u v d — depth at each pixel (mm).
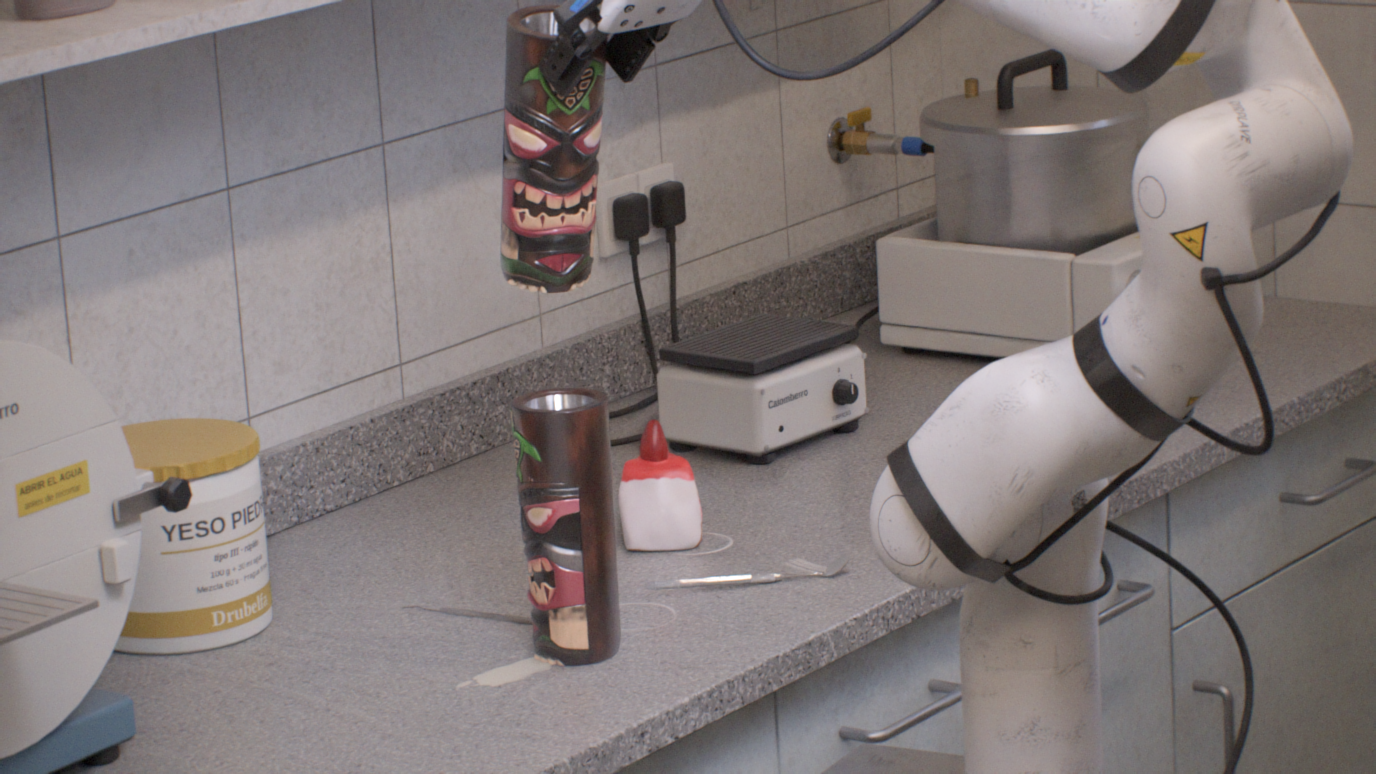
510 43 2890
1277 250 4055
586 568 3028
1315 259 4031
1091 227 3847
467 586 3267
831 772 2992
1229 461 3596
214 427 3201
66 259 3244
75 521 2820
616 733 2898
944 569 2641
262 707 3000
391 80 3542
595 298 3810
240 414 3429
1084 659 2723
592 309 3808
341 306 3519
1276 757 3770
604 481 3025
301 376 3486
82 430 2816
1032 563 2709
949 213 3890
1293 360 3811
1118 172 3858
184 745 2927
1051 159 3820
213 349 3393
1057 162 3822
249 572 3154
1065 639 2710
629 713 2935
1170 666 3589
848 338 3635
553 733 2903
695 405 3588
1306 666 3801
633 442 3670
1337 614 3841
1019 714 2720
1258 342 3886
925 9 2716
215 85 3363
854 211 4145
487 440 3667
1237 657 3688
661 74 3857
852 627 3128
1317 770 3841
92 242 3266
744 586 3220
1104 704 3501
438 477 3595
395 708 2979
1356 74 3954
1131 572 3515
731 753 3053
